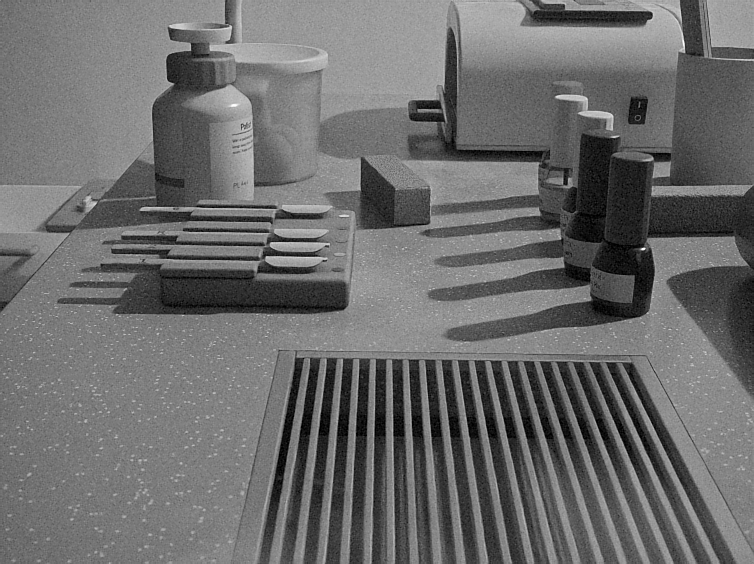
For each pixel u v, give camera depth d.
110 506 0.420
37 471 0.444
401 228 0.759
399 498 0.505
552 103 0.811
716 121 0.832
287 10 2.782
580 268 0.661
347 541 0.401
